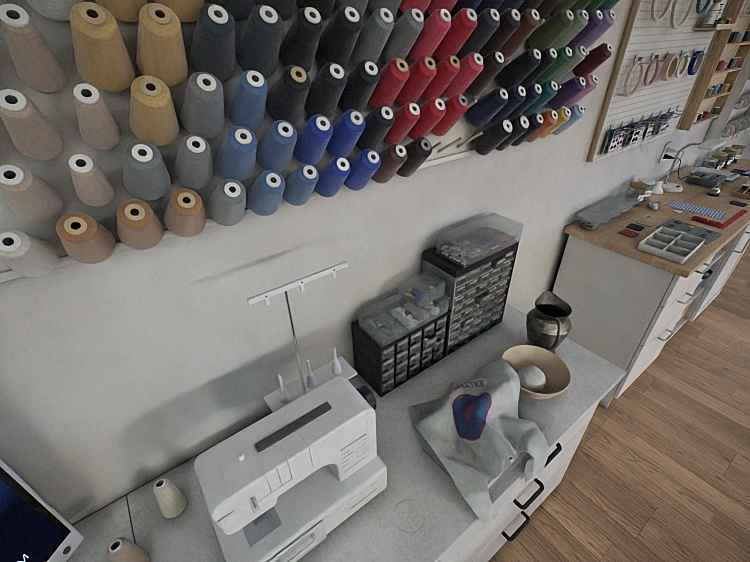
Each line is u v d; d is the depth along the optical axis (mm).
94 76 527
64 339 717
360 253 1086
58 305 686
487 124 1151
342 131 764
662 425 1914
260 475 691
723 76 2225
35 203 530
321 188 838
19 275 617
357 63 773
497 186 1349
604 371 1263
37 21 512
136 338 800
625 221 1857
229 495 663
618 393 1918
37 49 463
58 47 534
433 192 1159
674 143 2245
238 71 683
